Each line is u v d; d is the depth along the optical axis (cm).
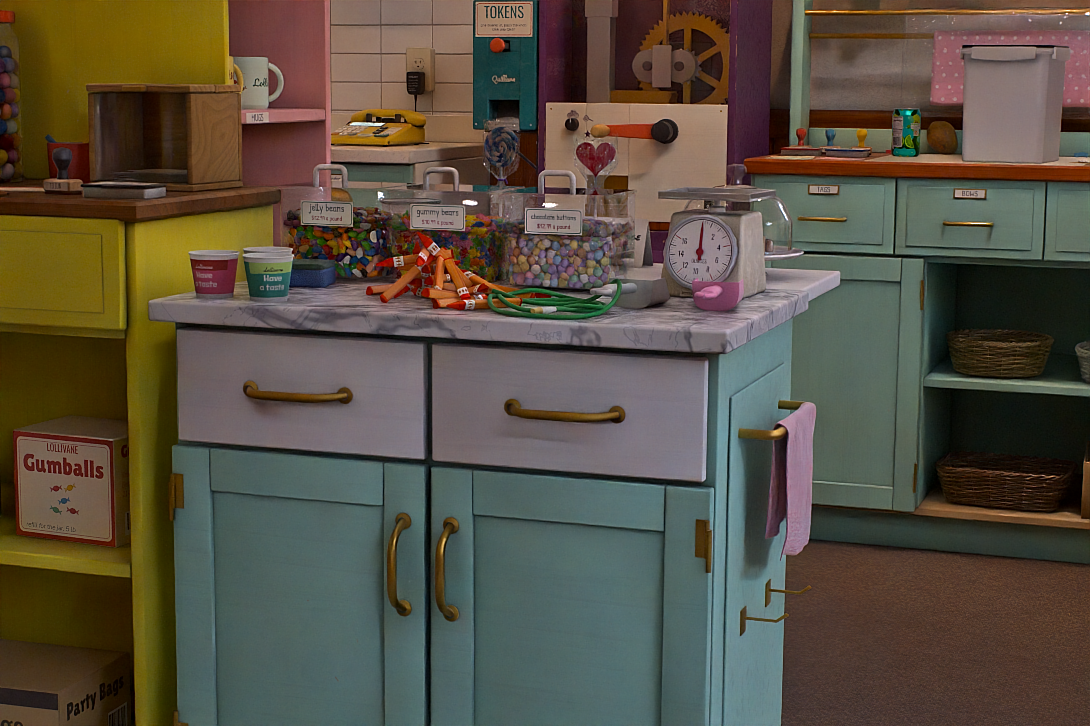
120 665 278.8
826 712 326.6
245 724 244.2
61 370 292.7
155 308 237.4
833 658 357.1
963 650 362.8
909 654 360.0
